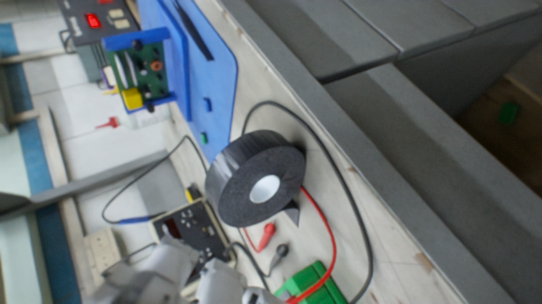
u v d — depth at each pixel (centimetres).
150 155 98.6
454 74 48.6
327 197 24.4
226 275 10.1
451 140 25.5
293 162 24.3
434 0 40.6
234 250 62.8
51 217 86.4
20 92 109.6
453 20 38.2
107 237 82.6
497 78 69.2
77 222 85.3
